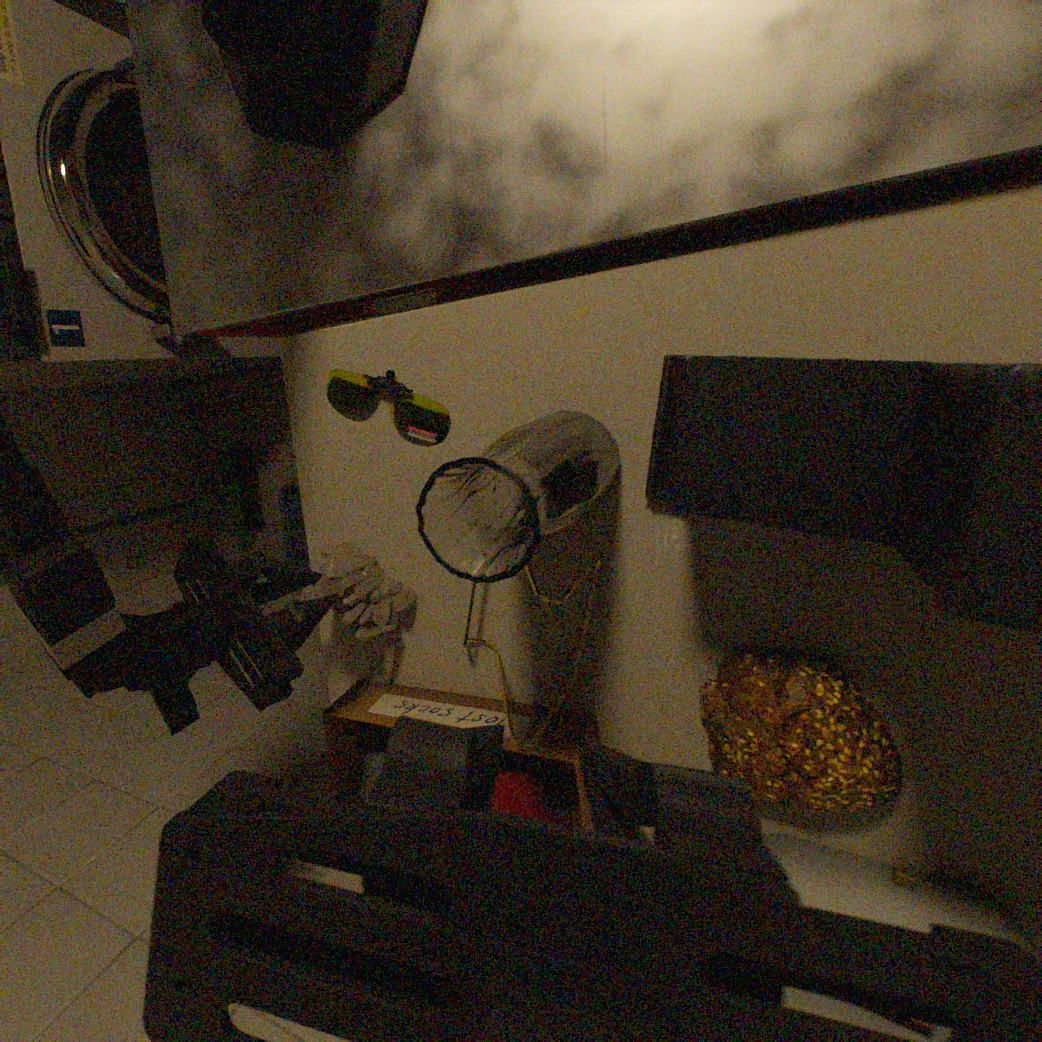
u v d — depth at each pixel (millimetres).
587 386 457
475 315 495
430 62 460
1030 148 304
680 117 381
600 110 404
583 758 196
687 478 328
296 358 603
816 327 377
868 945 84
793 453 301
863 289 362
